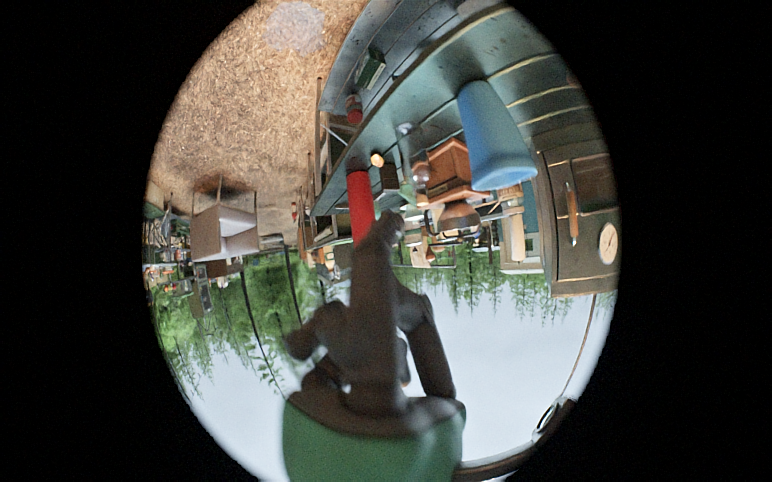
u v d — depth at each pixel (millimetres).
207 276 1488
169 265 436
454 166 218
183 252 871
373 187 403
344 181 324
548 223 178
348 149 212
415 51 322
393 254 21455
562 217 135
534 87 66
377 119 157
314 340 54
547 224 188
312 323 58
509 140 83
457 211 250
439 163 243
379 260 56
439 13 161
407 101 132
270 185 1519
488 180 141
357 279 51
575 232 98
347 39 257
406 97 126
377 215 498
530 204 2684
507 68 64
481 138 101
